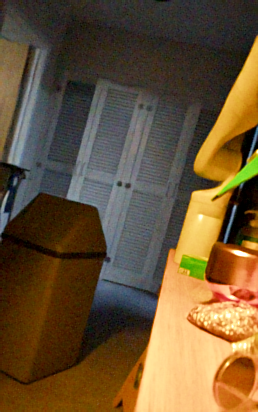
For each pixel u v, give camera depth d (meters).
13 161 3.860
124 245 4.162
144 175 4.110
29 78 3.816
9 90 3.791
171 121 4.064
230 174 1.061
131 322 3.067
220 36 3.695
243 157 2.318
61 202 1.992
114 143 4.136
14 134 3.850
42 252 1.823
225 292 0.645
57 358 1.979
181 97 4.040
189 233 1.077
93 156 4.160
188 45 4.021
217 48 3.984
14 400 1.703
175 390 0.361
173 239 4.112
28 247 1.862
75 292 1.959
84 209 1.927
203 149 1.054
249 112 0.907
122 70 4.099
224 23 3.422
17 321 1.867
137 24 3.865
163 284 0.796
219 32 3.617
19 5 3.105
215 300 0.678
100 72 4.114
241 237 1.224
